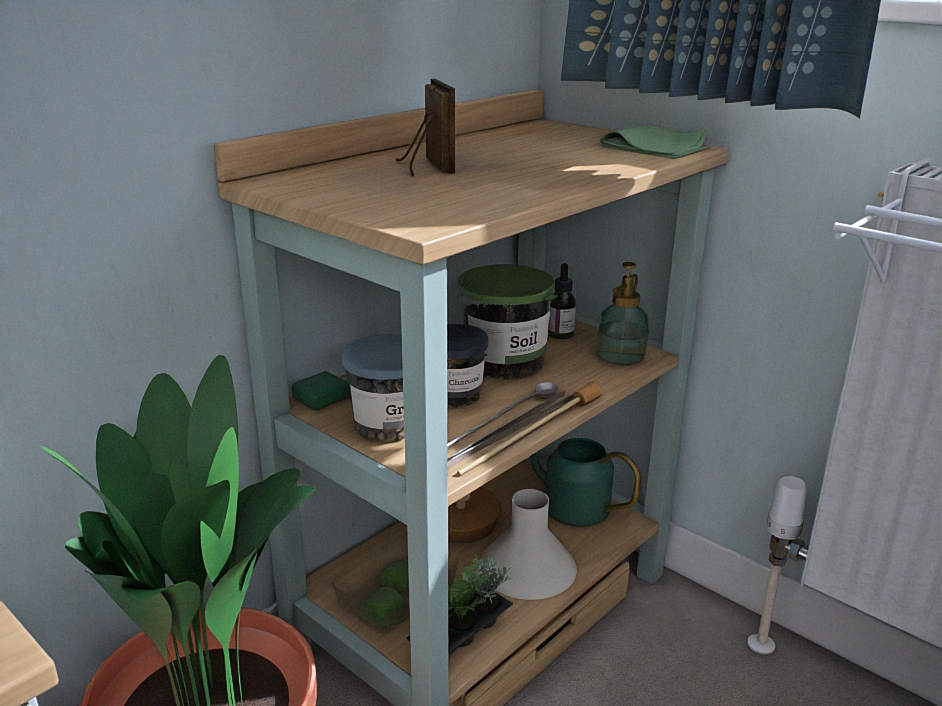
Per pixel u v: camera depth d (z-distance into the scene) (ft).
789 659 4.400
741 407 4.399
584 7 3.595
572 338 4.486
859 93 2.951
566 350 4.351
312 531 4.362
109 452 2.997
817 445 4.175
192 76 3.176
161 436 3.108
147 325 3.338
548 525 4.705
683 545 4.903
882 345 3.473
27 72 2.759
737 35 3.095
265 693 3.320
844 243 3.787
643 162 3.665
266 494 3.122
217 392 2.994
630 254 4.574
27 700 1.889
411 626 3.424
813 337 4.019
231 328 3.633
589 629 4.584
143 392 3.411
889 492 3.656
